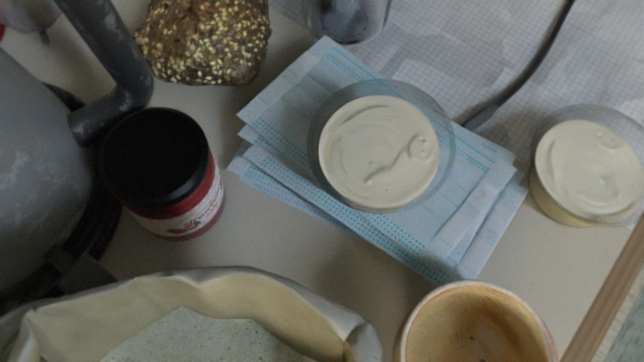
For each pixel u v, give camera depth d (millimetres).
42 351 227
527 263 386
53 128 331
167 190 321
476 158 385
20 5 392
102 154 330
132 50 310
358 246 390
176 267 384
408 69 447
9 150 290
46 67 447
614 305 375
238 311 264
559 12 469
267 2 454
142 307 254
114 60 306
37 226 328
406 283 380
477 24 464
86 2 263
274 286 230
